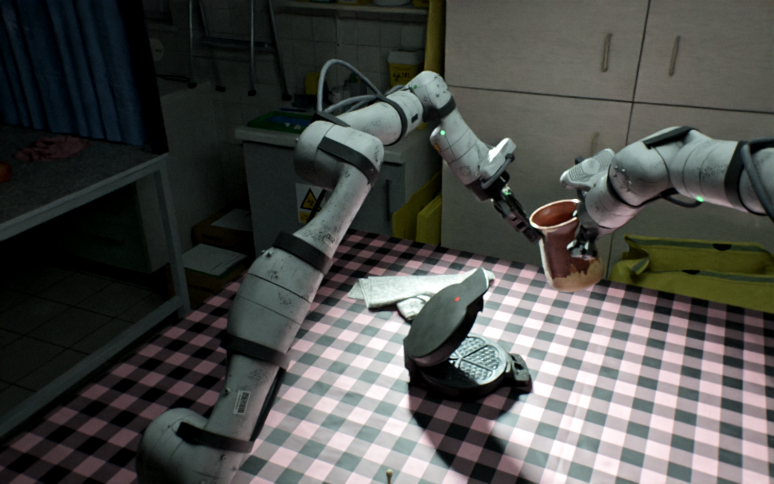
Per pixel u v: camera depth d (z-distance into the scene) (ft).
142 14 7.755
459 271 6.129
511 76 7.050
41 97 8.990
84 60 8.501
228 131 11.180
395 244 6.629
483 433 4.275
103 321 10.044
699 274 6.647
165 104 10.136
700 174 2.433
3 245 12.308
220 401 2.638
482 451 4.139
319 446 4.190
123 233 10.319
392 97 3.524
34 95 9.080
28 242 12.402
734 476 3.984
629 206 2.994
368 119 3.314
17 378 8.911
